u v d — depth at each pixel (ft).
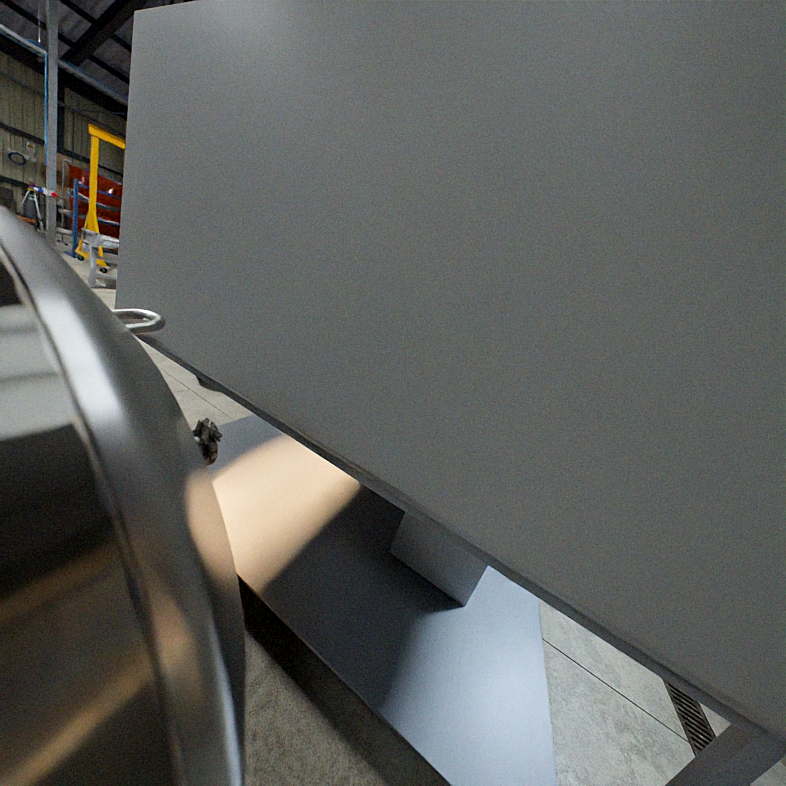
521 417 1.569
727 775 1.382
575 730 3.357
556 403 1.488
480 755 2.409
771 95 1.071
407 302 1.789
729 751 1.391
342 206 1.919
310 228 2.052
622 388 1.360
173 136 2.609
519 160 1.446
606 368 1.379
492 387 1.619
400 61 1.652
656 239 1.252
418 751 2.321
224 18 2.196
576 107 1.325
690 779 1.486
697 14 1.130
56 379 0.612
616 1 1.228
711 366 1.219
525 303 1.502
